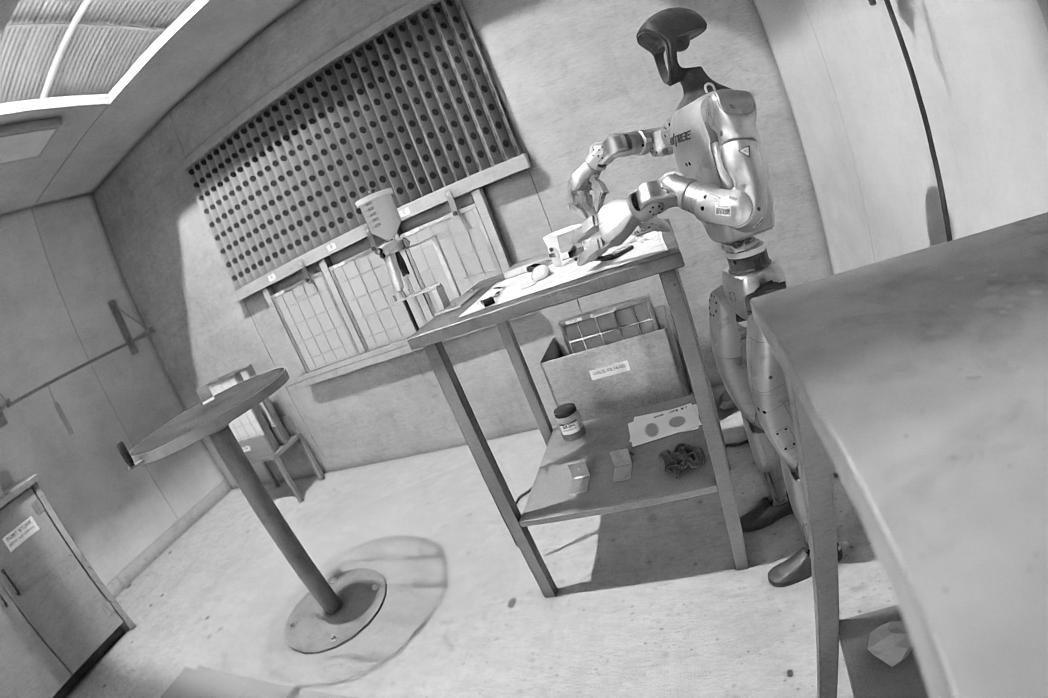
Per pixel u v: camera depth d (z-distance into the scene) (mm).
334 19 1952
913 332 340
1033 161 513
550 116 1938
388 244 1318
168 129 2347
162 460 2846
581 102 1890
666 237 1132
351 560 1927
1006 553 147
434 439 2660
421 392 2567
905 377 295
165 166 2440
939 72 688
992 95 557
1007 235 413
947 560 164
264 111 2179
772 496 1294
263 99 2126
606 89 1849
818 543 596
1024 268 337
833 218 1682
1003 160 596
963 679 114
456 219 2145
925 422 247
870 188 1248
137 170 2499
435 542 1865
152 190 2523
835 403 308
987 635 123
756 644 970
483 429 2563
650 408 1608
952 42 602
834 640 655
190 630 1735
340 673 1319
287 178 2271
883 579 955
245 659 1481
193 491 3004
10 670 1135
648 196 872
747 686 881
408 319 2379
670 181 852
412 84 2007
